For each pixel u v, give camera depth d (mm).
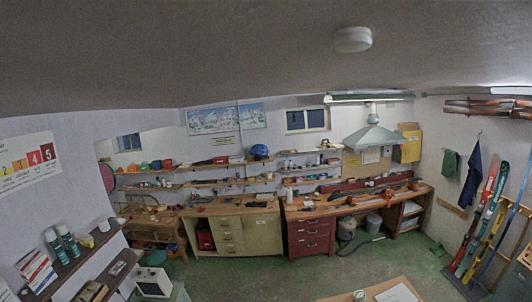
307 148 2432
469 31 235
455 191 1631
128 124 1335
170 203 2652
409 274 1556
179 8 222
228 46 432
